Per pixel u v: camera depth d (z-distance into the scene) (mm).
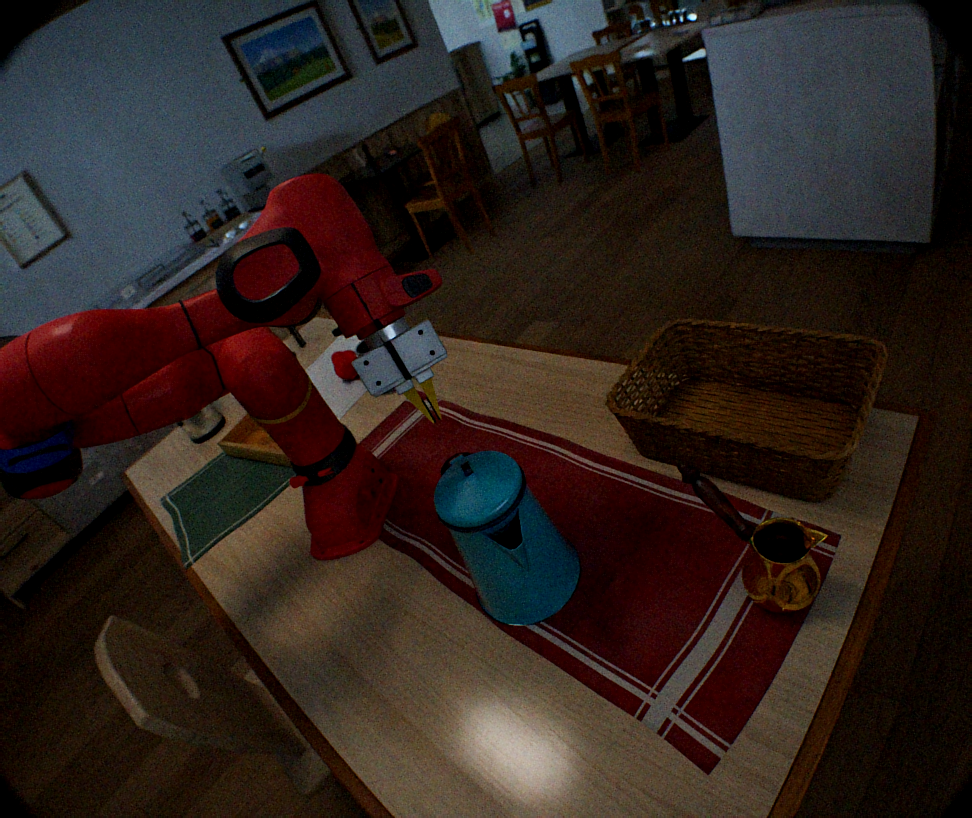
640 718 555
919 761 919
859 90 1755
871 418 720
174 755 1593
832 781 970
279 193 536
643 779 509
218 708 885
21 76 2493
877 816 883
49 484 601
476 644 698
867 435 703
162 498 1317
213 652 1881
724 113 2153
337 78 3899
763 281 2321
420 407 629
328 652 775
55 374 506
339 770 630
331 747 659
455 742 609
